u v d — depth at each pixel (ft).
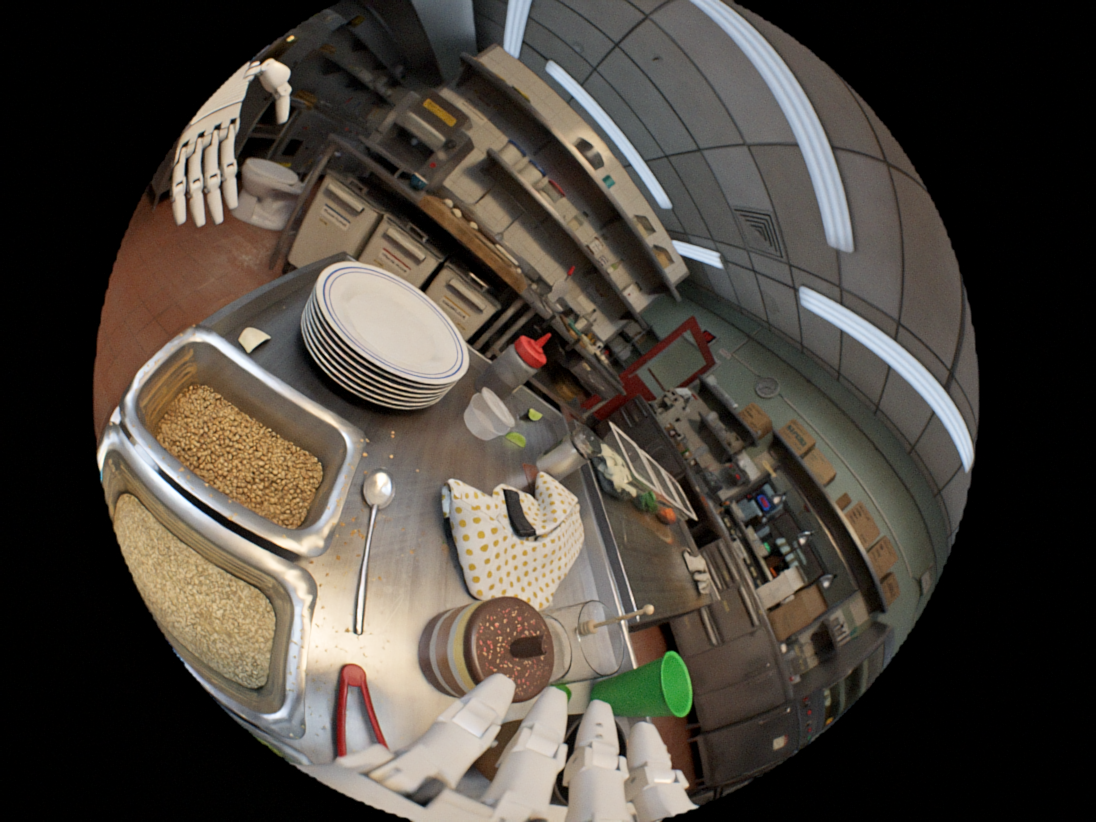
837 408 6.347
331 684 0.297
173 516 0.175
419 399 1.011
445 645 0.467
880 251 2.349
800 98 1.386
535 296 5.552
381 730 0.256
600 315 8.069
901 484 3.413
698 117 4.282
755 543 6.881
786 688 2.278
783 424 7.813
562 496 1.264
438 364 1.115
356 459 0.571
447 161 3.917
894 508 3.350
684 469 7.982
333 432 0.578
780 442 7.487
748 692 2.906
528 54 5.777
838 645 2.338
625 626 1.011
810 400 7.310
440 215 3.829
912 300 1.987
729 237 7.874
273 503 0.444
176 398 0.309
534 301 5.081
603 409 12.001
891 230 1.706
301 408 0.526
